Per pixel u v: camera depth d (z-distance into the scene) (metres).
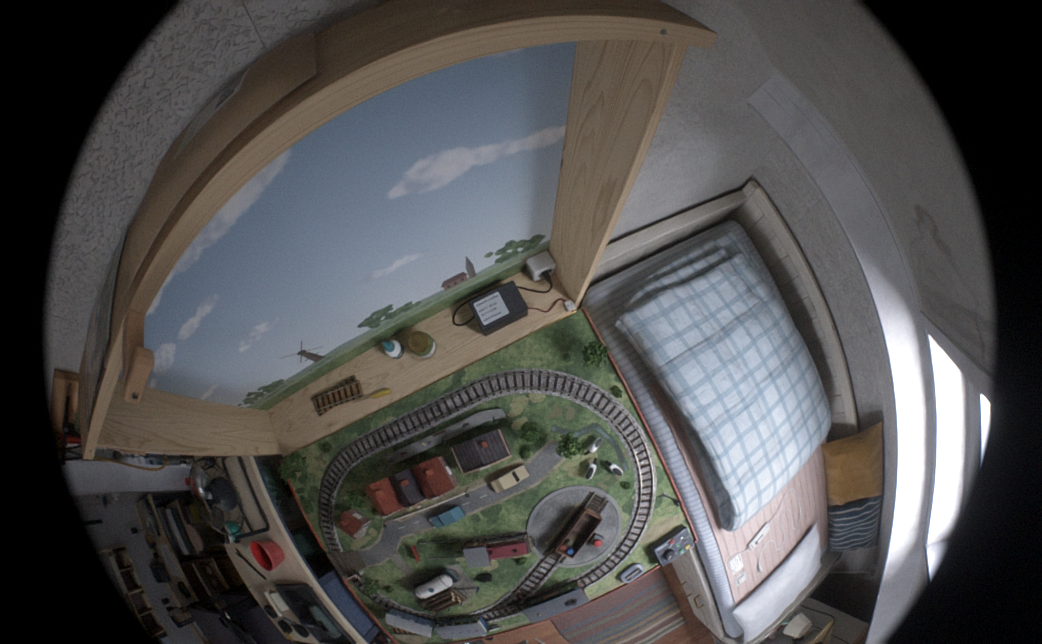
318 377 0.884
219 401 0.611
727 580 0.866
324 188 0.351
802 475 0.950
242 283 0.385
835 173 0.386
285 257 0.412
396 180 0.418
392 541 0.790
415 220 0.526
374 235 0.503
